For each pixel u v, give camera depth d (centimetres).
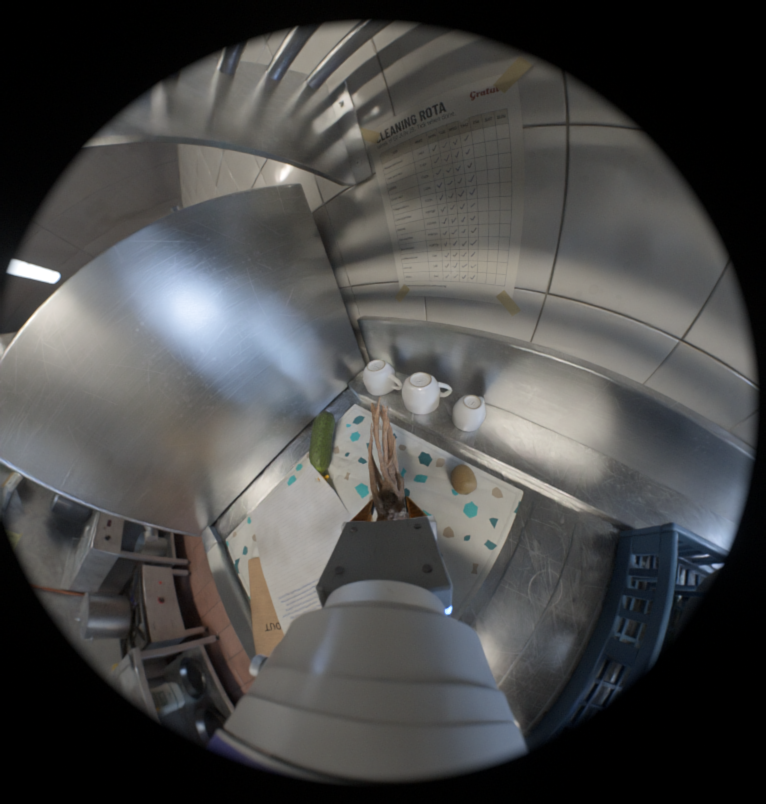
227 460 29.1
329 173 13.9
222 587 17.8
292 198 18.2
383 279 31.1
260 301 24.2
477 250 17.2
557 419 22.3
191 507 24.1
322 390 43.1
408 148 10.2
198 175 24.5
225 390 25.3
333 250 31.9
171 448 19.7
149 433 16.3
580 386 16.4
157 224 7.9
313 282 29.6
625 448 13.4
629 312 7.9
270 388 32.2
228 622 52.0
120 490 12.4
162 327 14.4
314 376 39.6
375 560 8.7
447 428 31.7
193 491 24.1
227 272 18.2
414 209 17.3
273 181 21.7
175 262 12.2
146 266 9.5
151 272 10.4
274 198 16.4
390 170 13.7
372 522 13.5
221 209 12.6
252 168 19.5
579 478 17.3
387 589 5.6
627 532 8.4
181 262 12.8
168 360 16.5
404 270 26.8
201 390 21.9
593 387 14.8
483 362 27.1
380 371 38.5
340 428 40.5
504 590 13.3
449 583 6.0
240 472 32.2
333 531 25.0
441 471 28.1
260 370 29.2
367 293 36.6
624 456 13.9
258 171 20.0
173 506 20.8
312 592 18.3
